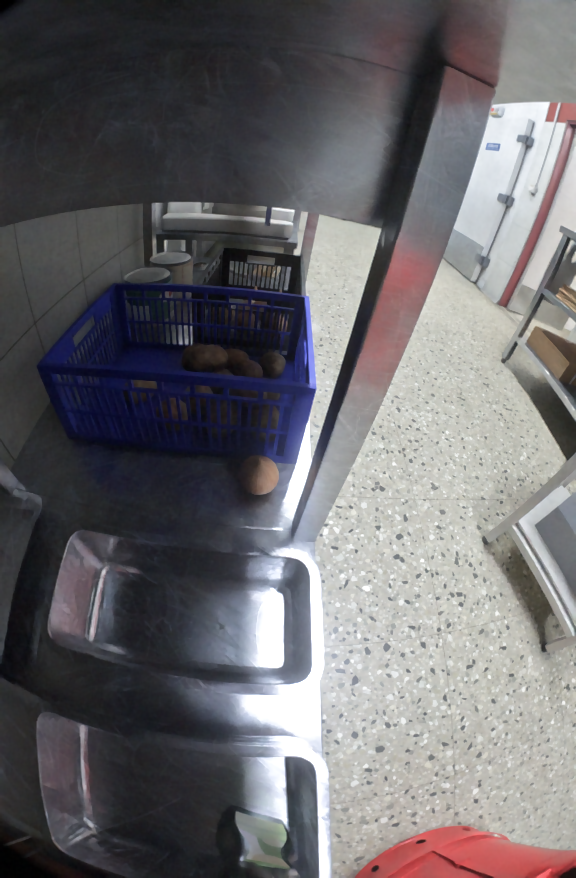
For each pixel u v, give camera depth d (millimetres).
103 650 296
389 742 441
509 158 1889
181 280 969
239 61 116
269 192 202
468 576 752
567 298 1149
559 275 1269
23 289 478
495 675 553
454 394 1321
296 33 85
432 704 507
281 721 322
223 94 137
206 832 142
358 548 775
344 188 201
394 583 720
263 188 199
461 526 863
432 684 543
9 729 155
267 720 320
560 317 2558
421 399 1246
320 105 149
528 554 676
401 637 624
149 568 392
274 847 106
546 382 1661
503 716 467
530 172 1760
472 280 2837
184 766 218
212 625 367
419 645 612
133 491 532
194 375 474
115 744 212
